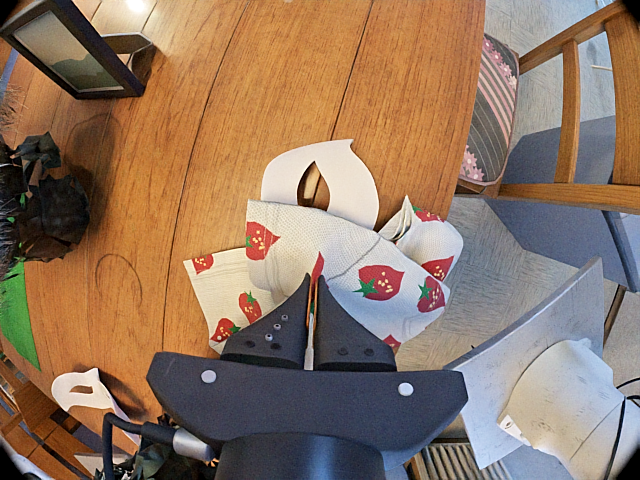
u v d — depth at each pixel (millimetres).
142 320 291
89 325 297
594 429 139
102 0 225
